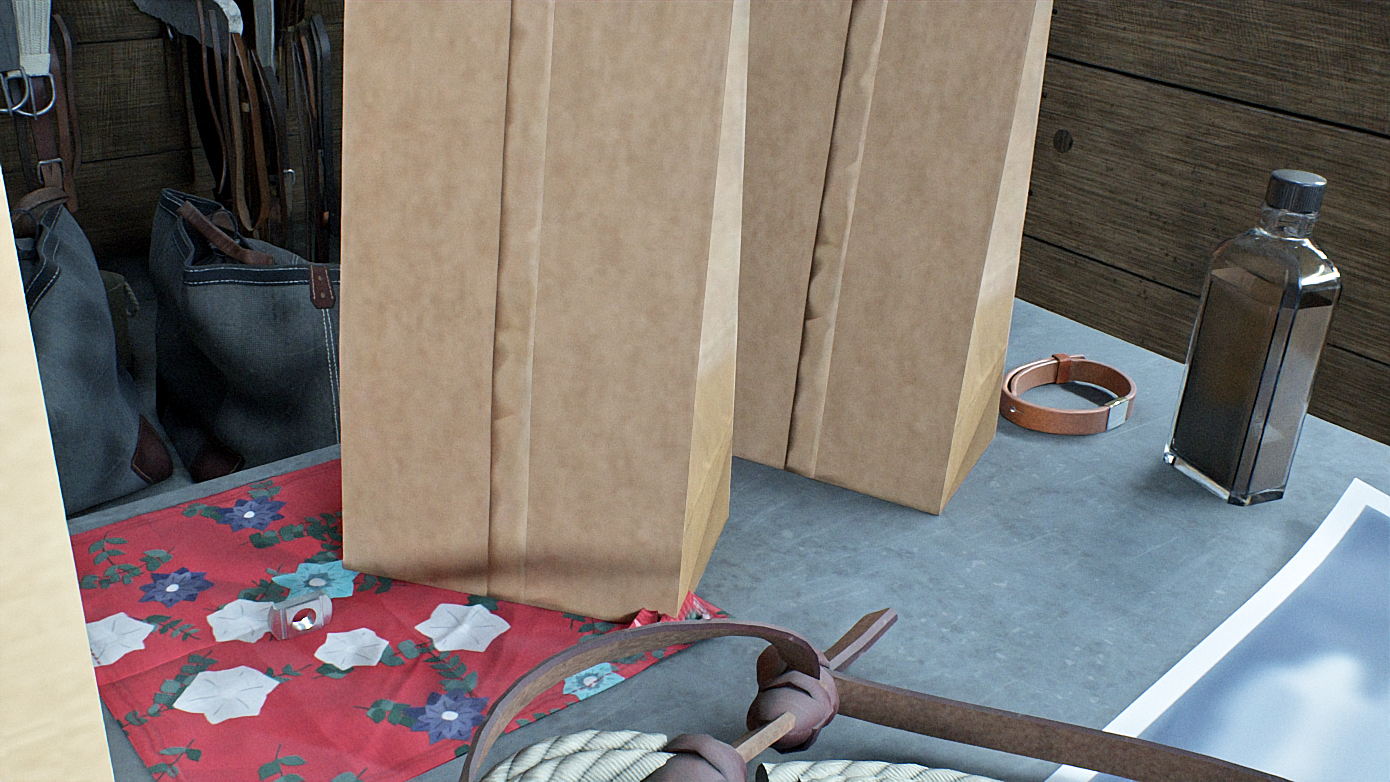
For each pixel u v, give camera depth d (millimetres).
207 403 2381
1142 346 2037
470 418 465
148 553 502
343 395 474
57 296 2148
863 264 545
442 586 491
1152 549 548
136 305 2703
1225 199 1876
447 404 465
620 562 470
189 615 469
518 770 328
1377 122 1695
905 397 553
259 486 549
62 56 3126
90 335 2170
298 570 497
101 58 3183
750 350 580
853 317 553
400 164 444
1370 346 1770
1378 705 462
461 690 440
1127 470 609
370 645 460
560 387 453
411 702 434
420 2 428
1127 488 593
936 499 560
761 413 586
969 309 530
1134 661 478
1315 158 1765
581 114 426
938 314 537
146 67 3257
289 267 2204
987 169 515
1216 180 1880
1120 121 1973
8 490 309
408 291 456
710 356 486
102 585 482
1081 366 686
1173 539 556
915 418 554
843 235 546
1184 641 491
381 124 442
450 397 464
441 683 443
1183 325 1975
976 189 518
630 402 449
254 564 499
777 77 543
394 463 478
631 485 459
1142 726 444
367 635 464
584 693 443
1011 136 547
